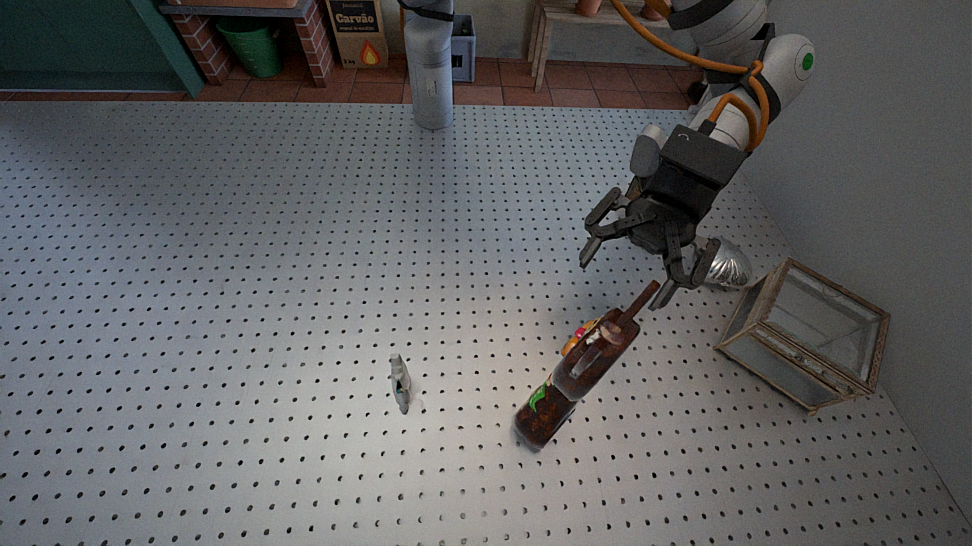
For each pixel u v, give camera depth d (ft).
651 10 6.344
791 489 1.537
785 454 1.615
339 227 2.166
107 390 1.574
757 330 1.933
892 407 1.771
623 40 7.908
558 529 1.406
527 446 1.566
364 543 1.340
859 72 1.893
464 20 7.234
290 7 5.744
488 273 2.055
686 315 1.989
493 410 1.640
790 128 2.310
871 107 1.843
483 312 1.915
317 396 1.621
